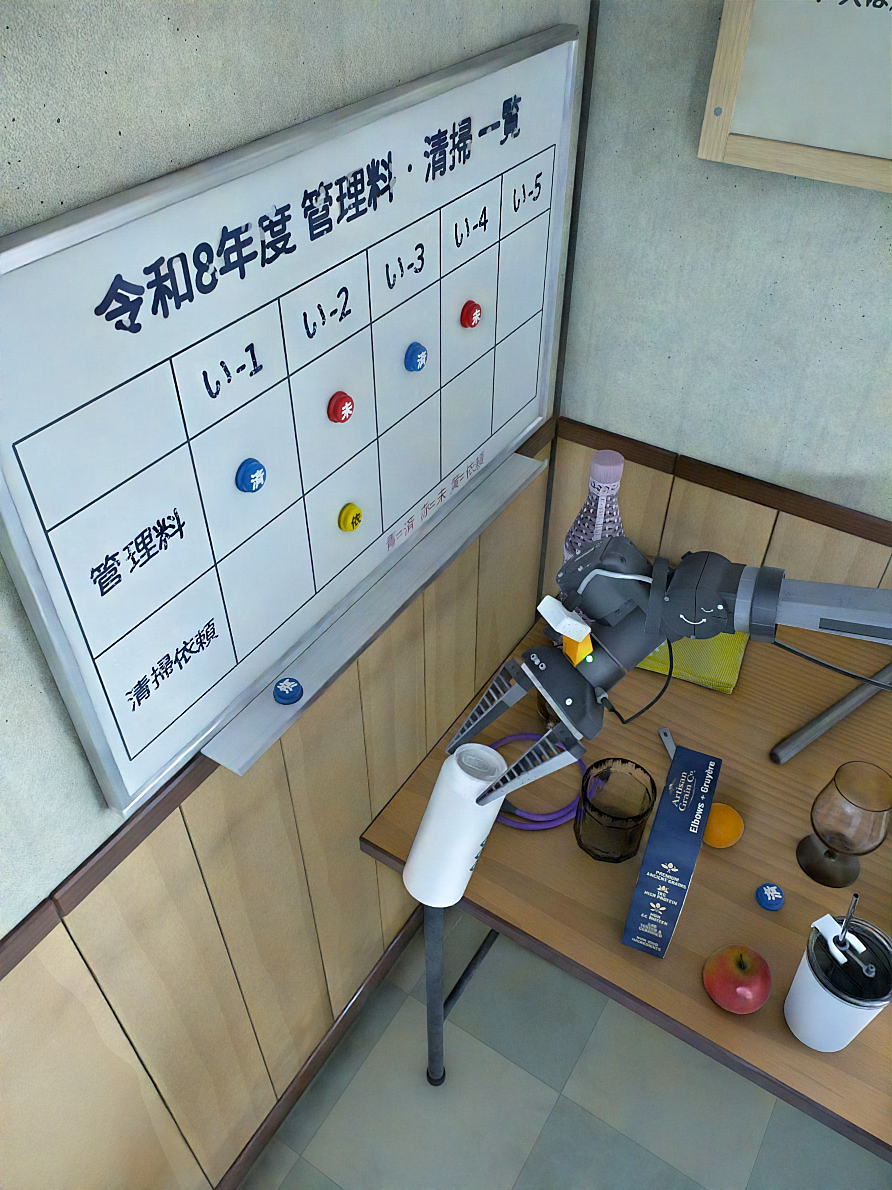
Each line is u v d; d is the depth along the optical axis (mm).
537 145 994
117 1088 1000
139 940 928
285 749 1040
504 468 1205
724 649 1248
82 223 549
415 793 1085
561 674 839
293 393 791
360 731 1193
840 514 1200
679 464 1291
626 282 1186
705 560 778
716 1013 894
